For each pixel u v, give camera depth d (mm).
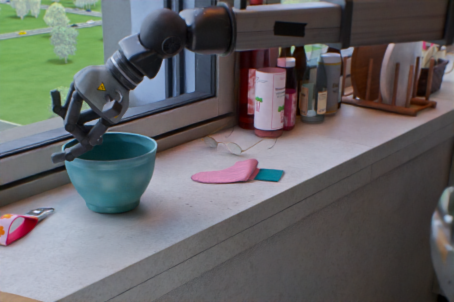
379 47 1891
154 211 1255
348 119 1799
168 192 1339
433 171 1957
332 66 1766
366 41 1214
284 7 1156
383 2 1199
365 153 1565
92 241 1142
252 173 1420
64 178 1376
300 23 1161
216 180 1385
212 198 1310
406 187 1843
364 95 1902
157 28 1073
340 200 1578
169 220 1218
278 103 1617
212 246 1217
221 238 1230
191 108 1609
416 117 1814
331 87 1788
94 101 1108
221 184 1377
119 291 1063
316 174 1427
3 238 1126
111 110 1063
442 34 1271
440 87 2087
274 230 1357
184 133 1612
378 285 1874
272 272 1434
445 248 222
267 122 1631
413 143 1752
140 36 1100
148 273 1104
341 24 1188
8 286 1006
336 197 1516
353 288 1757
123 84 1110
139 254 1098
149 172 1225
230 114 1740
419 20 1241
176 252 1144
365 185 1655
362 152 1556
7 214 1159
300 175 1422
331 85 1786
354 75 1840
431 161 1927
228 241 1248
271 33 1147
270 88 1599
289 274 1490
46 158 1330
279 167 1466
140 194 1243
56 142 1349
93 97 1104
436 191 2016
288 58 1670
